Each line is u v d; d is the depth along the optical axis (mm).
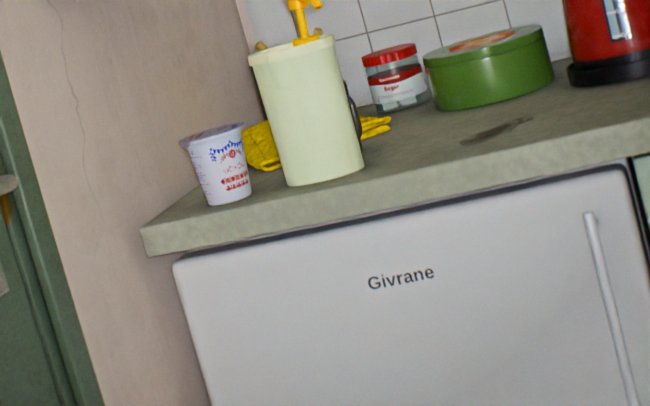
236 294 1715
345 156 1692
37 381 1452
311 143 1690
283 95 1695
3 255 1455
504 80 1911
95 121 1724
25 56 1600
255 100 2278
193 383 1794
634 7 1786
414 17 2213
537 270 1601
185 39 2063
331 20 2253
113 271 1668
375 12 2231
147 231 1715
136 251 1739
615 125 1534
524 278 1606
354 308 1672
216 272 1719
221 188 1719
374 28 2234
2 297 1432
